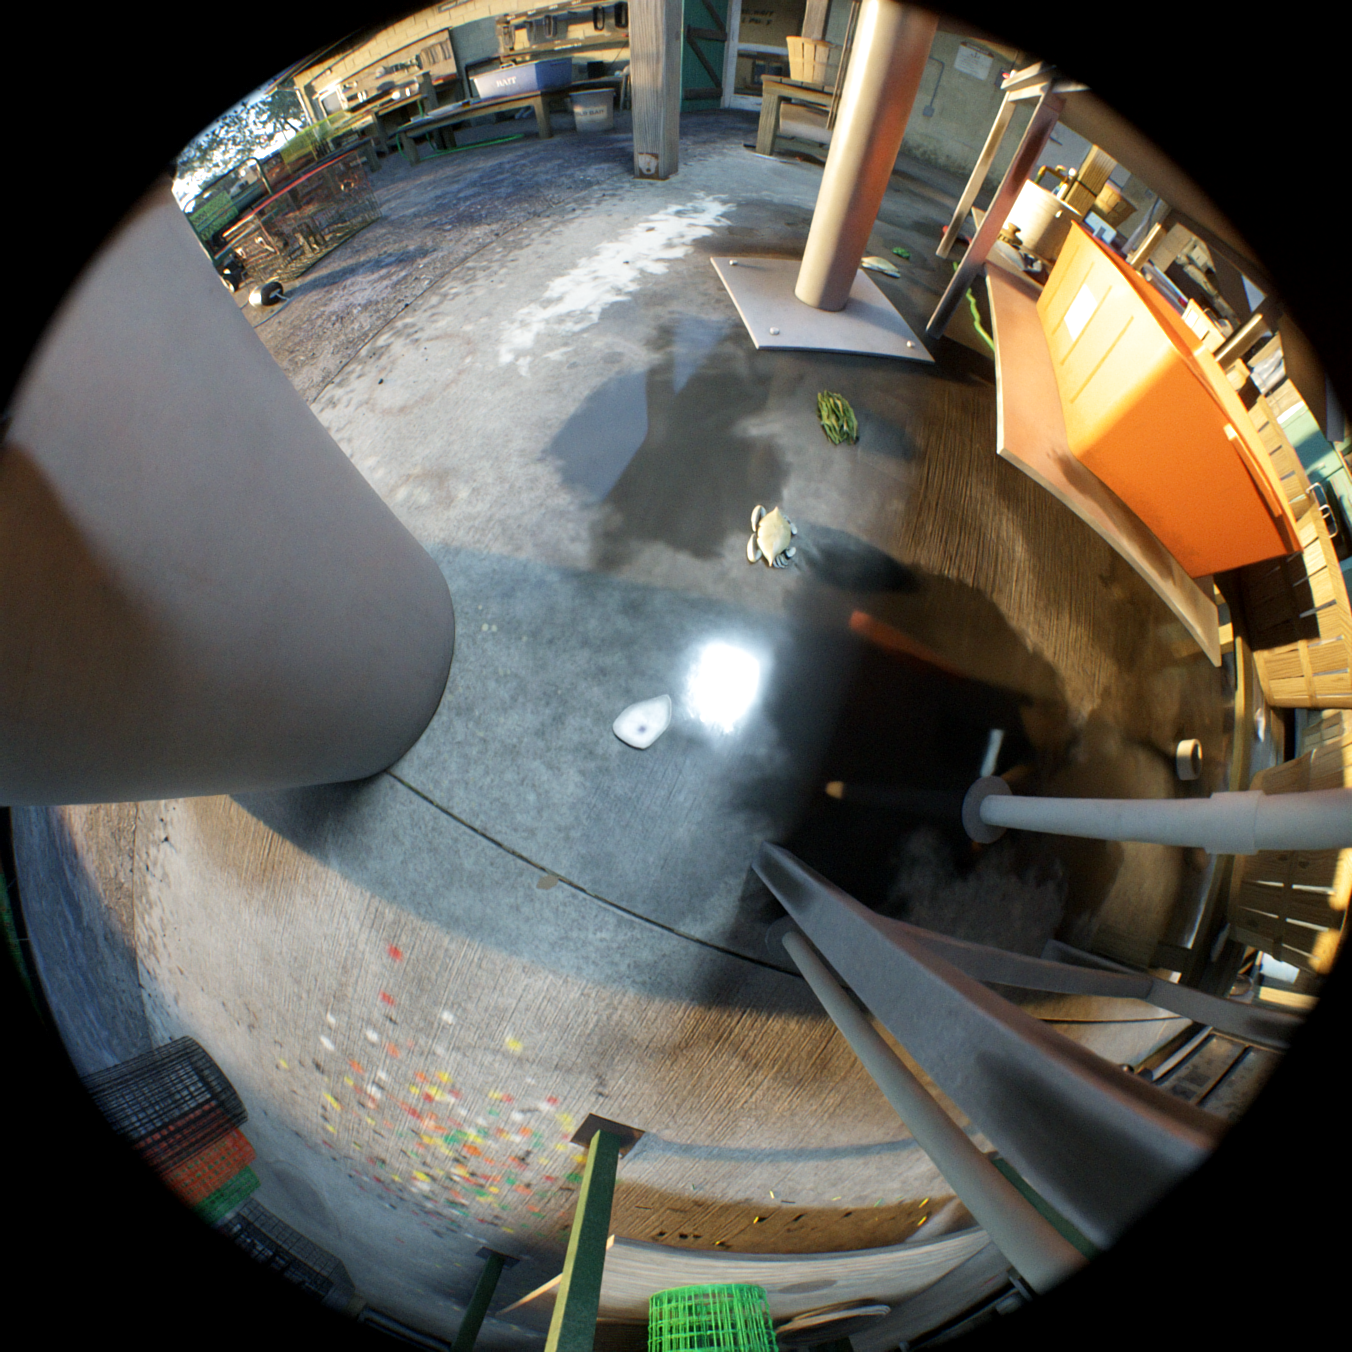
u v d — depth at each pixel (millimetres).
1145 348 180
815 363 723
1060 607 633
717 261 790
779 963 523
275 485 215
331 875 530
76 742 83
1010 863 546
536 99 940
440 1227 336
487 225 903
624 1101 470
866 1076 476
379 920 520
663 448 668
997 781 561
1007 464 695
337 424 702
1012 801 489
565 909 536
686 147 1152
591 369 712
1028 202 426
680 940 530
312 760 367
